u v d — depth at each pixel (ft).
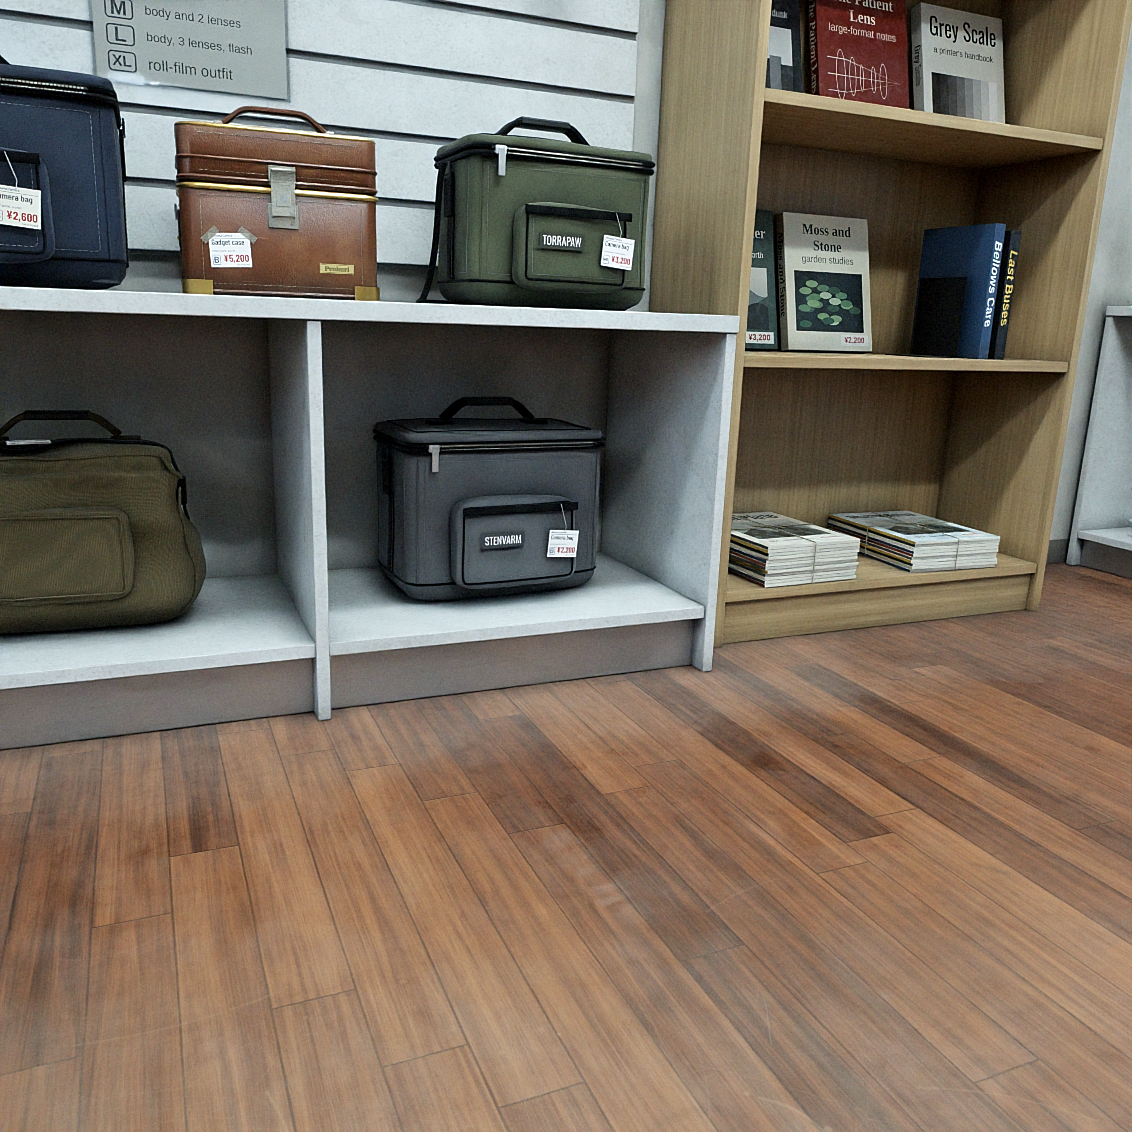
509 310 4.252
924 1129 2.246
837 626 5.923
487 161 4.423
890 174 6.380
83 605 4.201
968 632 6.002
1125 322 7.456
